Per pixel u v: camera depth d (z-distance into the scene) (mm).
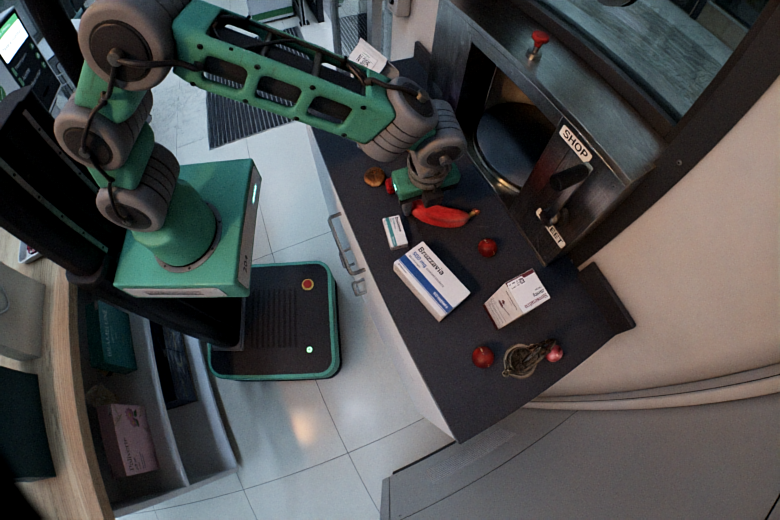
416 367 546
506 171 753
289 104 2107
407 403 1240
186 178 612
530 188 616
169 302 658
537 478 503
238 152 1843
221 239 552
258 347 1062
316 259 1549
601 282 593
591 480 393
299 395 1194
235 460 930
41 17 235
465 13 598
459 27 632
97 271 433
